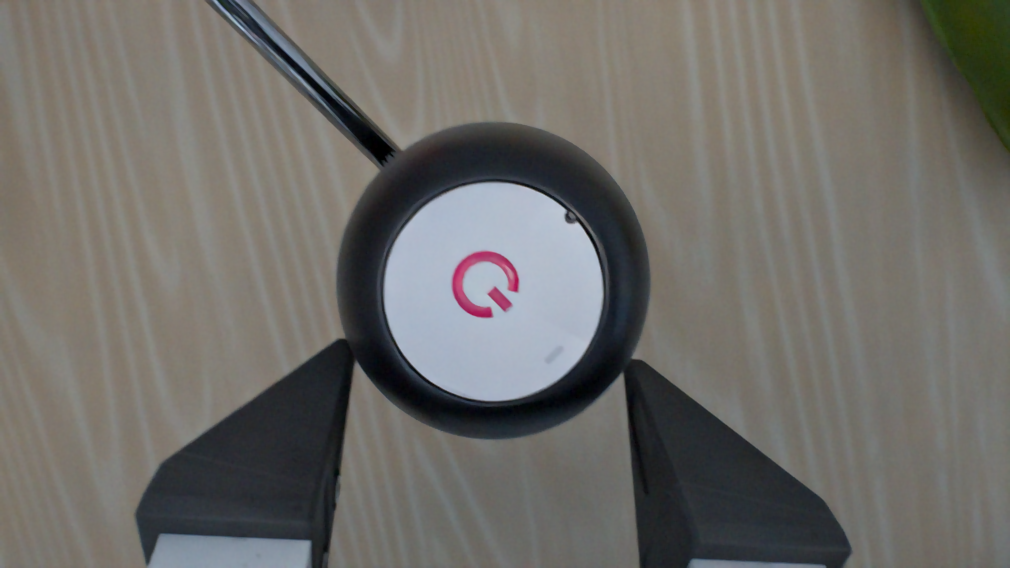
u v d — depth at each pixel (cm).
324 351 17.5
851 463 35.3
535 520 34.4
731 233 34.0
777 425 34.9
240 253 32.5
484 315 14.3
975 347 35.3
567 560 34.6
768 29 33.5
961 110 34.4
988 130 34.6
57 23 31.2
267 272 32.6
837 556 13.5
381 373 14.7
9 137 31.4
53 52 31.3
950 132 34.5
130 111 31.7
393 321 14.3
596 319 14.3
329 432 14.8
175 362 32.6
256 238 32.5
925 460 35.6
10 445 32.3
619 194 15.5
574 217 14.2
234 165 32.2
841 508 35.4
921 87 34.2
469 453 33.9
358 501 33.7
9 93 31.2
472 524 34.1
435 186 14.2
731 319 34.3
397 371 14.4
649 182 33.6
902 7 33.8
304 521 12.6
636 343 15.6
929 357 35.2
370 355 14.6
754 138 33.8
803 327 34.6
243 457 13.8
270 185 32.3
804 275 34.4
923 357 35.2
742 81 33.6
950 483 35.8
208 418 32.9
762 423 34.8
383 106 32.4
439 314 14.3
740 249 34.1
